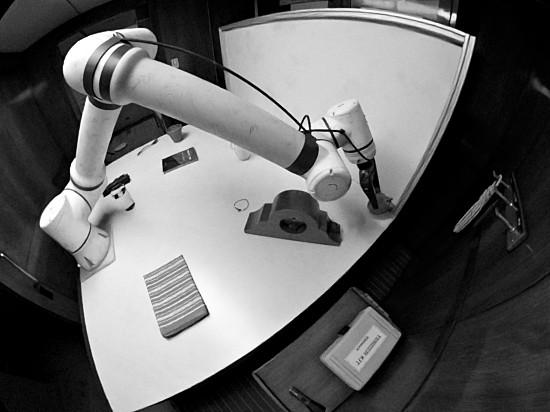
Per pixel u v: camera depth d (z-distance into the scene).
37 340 0.575
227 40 0.985
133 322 0.430
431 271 0.709
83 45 0.122
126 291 0.494
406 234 1.418
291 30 0.615
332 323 0.560
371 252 1.456
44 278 0.392
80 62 0.133
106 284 0.498
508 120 0.430
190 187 0.822
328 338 0.527
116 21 0.978
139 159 1.024
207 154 0.997
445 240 0.803
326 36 0.527
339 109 0.430
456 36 0.205
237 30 0.854
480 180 0.682
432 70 0.336
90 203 0.512
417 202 1.204
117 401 0.242
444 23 0.281
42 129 0.616
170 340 0.414
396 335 0.439
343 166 0.377
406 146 0.546
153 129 3.228
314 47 0.598
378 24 0.364
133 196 0.797
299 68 0.725
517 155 0.322
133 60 0.185
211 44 1.315
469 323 0.229
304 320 1.140
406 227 1.390
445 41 0.250
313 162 0.375
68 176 0.966
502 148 0.496
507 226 0.260
